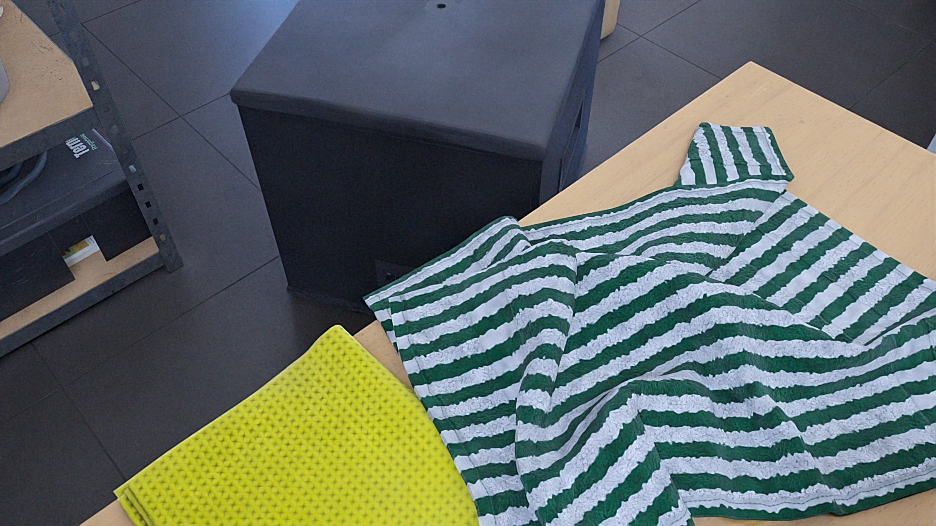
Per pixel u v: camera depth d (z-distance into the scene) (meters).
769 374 0.537
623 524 0.478
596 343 0.564
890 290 0.600
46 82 1.488
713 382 0.546
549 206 0.666
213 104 2.195
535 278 0.546
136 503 0.493
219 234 1.876
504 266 0.574
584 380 0.550
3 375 1.625
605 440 0.490
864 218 0.655
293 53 1.386
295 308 1.732
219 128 2.128
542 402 0.499
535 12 1.460
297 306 1.735
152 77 2.276
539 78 1.334
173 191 1.972
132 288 1.771
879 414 0.532
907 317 0.580
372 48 1.388
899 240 0.638
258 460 0.511
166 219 1.909
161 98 2.215
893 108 2.164
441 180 1.352
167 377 1.619
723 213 0.631
